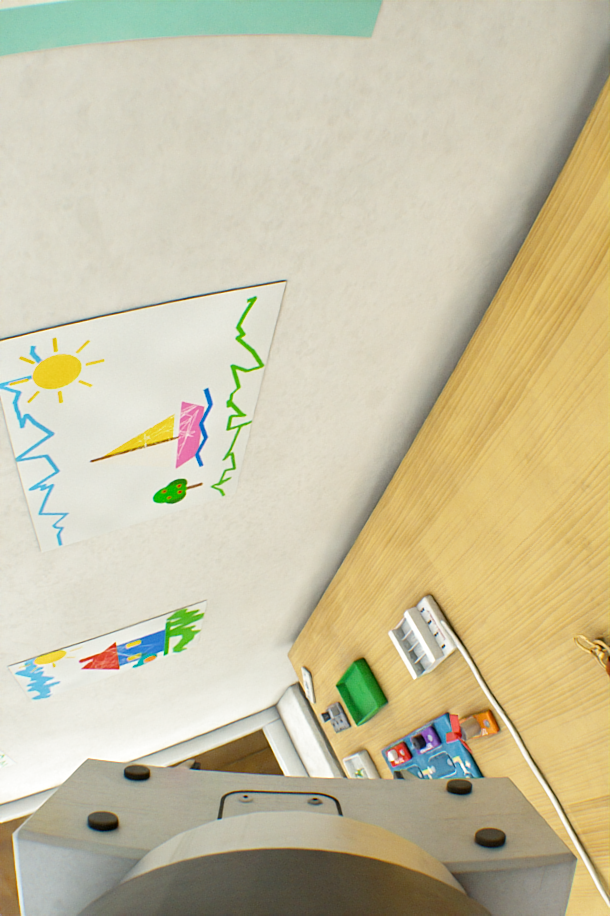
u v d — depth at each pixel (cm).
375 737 109.4
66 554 66.4
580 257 47.1
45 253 35.8
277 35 30.0
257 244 43.1
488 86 38.5
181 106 31.7
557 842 11.0
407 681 93.2
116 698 120.6
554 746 65.7
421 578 82.4
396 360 63.7
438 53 34.8
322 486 80.6
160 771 14.7
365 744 114.4
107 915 7.1
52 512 58.5
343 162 40.0
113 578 76.1
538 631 64.2
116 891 7.9
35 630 78.6
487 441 64.0
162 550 75.7
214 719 183.0
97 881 10.4
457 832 11.8
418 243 50.2
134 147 32.6
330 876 7.4
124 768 14.2
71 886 10.4
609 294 45.8
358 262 49.1
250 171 37.6
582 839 63.9
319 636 119.7
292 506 81.6
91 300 40.6
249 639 124.8
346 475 81.1
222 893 6.9
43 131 29.2
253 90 32.6
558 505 57.3
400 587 87.8
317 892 6.9
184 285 43.4
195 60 29.5
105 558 71.0
